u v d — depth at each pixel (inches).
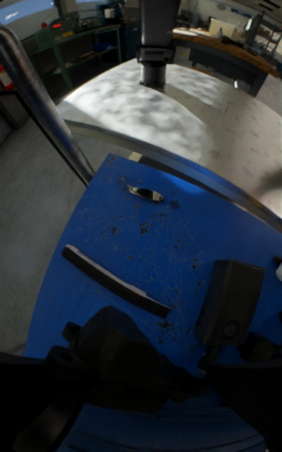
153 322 6.12
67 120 9.31
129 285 6.38
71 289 6.39
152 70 8.57
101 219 7.26
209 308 5.47
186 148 8.48
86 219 7.25
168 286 6.56
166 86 10.54
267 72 12.53
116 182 7.75
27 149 44.44
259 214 8.90
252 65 13.76
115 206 7.43
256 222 7.38
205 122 9.24
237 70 18.01
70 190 39.88
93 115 9.25
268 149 9.02
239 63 15.08
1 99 29.00
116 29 33.68
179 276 6.68
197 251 6.97
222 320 4.82
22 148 44.75
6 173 41.88
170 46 5.53
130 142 9.39
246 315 4.84
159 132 8.77
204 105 9.88
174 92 10.25
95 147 43.64
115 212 7.35
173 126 8.96
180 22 61.31
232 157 8.49
